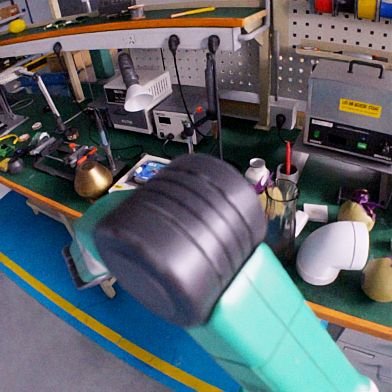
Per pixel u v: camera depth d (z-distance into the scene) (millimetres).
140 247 165
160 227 173
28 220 2057
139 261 172
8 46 1229
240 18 709
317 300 594
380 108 629
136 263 177
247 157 997
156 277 171
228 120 1200
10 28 1298
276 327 209
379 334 525
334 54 780
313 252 588
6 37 1318
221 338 198
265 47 932
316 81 673
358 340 633
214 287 181
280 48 908
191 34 798
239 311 194
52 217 1891
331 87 663
